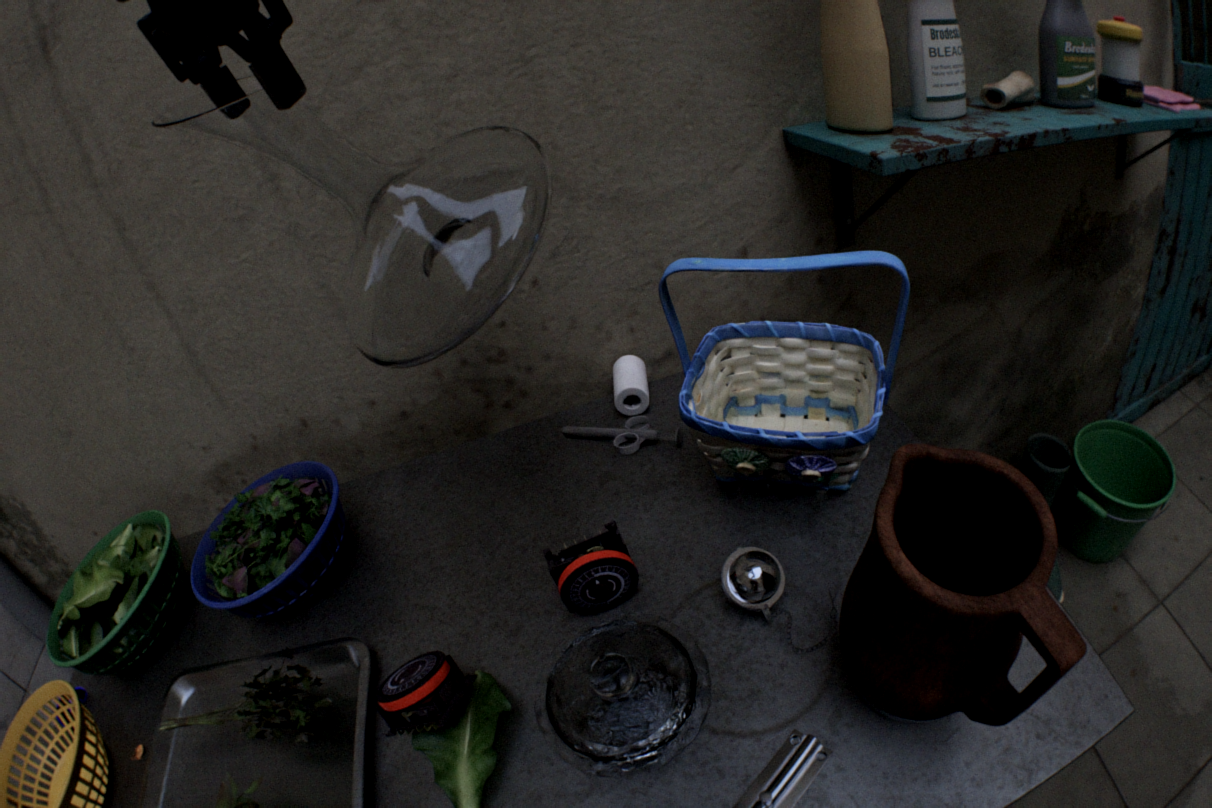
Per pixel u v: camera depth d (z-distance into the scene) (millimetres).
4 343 495
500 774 359
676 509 535
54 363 538
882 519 258
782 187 617
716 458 495
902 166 417
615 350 709
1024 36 517
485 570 535
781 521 486
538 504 593
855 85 455
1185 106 440
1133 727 621
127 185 454
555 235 608
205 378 614
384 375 668
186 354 589
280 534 548
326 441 706
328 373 650
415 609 514
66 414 585
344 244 564
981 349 835
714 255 656
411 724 373
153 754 384
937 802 254
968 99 558
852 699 336
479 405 720
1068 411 1012
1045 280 774
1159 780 504
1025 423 991
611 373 728
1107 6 477
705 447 484
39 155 390
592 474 608
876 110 458
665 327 703
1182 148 669
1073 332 866
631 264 645
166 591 554
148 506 708
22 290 468
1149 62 532
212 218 508
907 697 262
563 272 636
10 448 584
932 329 787
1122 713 232
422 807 344
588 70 508
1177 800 445
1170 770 502
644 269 651
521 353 687
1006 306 790
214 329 581
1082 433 967
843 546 443
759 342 546
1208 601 698
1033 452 964
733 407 593
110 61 368
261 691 401
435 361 671
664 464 590
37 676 739
